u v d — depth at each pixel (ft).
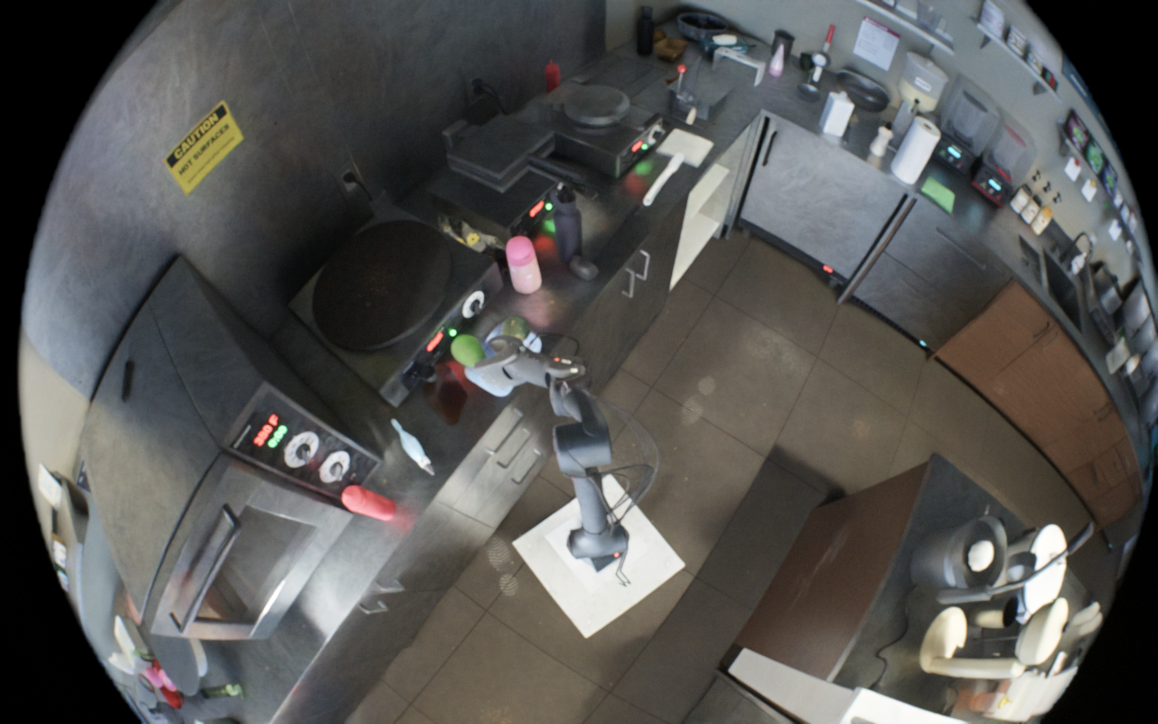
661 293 6.441
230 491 1.828
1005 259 4.351
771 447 6.433
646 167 4.736
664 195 4.547
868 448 6.356
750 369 6.954
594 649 5.329
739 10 6.048
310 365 3.810
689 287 7.587
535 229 4.371
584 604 5.559
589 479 2.268
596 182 4.637
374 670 4.432
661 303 6.790
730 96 5.431
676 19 6.680
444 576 4.889
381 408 3.629
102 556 2.155
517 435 4.475
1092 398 3.972
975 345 5.791
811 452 6.376
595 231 4.345
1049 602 1.425
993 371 5.795
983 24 2.777
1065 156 3.354
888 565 3.066
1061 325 3.986
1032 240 4.590
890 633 2.723
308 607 2.903
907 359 6.981
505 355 3.261
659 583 5.656
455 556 4.845
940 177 4.955
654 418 6.662
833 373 6.899
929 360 6.839
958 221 4.578
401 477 3.388
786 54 5.937
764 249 7.937
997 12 2.235
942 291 5.655
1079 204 3.675
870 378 6.847
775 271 7.730
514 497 5.642
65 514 1.369
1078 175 3.295
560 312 3.971
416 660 5.203
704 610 5.510
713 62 5.659
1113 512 3.940
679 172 4.703
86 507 1.947
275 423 2.134
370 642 3.863
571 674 5.178
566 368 2.950
